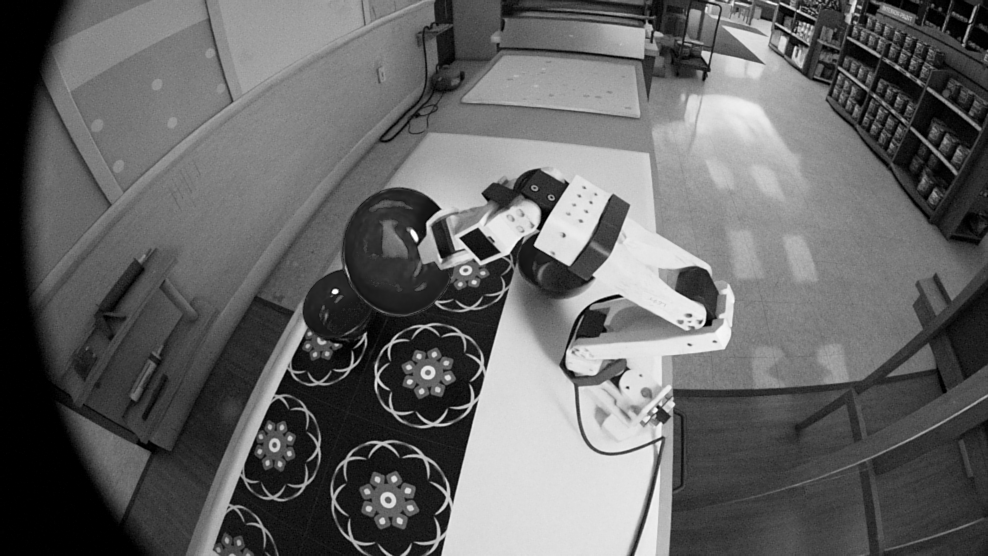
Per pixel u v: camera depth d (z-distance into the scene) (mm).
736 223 1976
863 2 5238
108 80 466
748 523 817
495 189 272
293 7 1306
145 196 703
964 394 218
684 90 3461
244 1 985
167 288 748
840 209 2156
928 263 1761
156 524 405
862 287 1616
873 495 490
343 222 1796
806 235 1929
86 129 416
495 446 349
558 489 316
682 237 1869
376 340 433
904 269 1720
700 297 241
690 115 3009
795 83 4324
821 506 810
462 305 494
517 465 335
